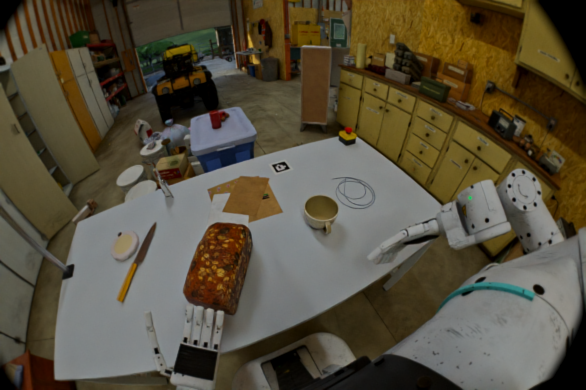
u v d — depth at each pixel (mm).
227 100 3963
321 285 531
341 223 678
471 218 250
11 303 689
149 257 602
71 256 582
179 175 1741
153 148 1940
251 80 5209
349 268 560
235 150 1250
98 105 3284
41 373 416
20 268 941
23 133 961
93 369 313
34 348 668
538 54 457
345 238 635
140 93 6095
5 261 774
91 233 673
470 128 1083
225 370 891
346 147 1015
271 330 450
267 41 4634
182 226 696
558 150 654
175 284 538
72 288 485
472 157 1151
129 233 650
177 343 415
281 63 4757
